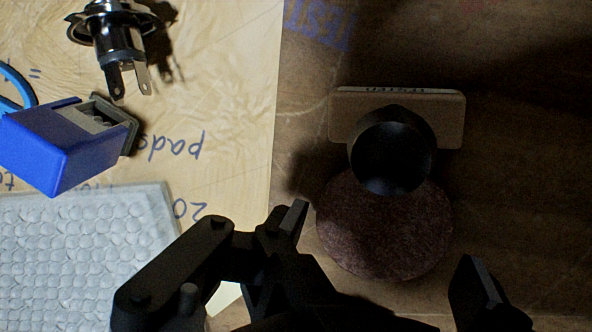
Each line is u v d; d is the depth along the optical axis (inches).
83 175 7.94
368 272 8.31
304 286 4.40
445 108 6.72
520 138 7.31
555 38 6.68
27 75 9.53
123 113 9.09
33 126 7.22
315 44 7.70
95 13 6.84
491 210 7.84
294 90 8.08
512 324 5.12
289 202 8.87
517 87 7.06
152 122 9.08
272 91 8.17
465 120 7.45
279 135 8.45
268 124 8.41
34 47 9.24
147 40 8.50
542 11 6.61
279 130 8.42
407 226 7.79
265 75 8.10
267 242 5.49
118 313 3.69
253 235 5.76
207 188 9.25
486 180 7.69
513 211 7.74
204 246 5.00
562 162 7.25
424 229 7.73
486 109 7.30
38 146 7.04
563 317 8.13
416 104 6.82
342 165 8.31
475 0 6.81
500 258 8.09
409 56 7.35
